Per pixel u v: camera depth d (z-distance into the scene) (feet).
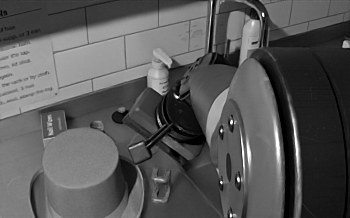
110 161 2.757
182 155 1.999
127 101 3.982
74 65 3.512
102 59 3.632
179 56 4.076
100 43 3.540
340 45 5.110
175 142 1.939
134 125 1.974
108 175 2.654
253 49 4.120
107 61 3.670
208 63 1.585
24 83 3.331
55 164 2.713
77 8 3.264
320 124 0.445
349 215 0.441
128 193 3.029
